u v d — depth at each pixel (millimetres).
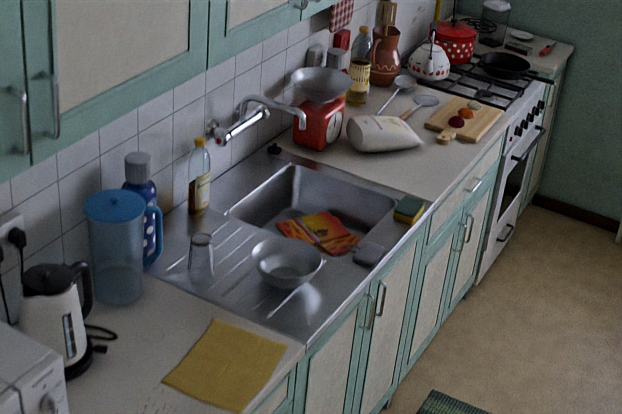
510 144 3447
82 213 2169
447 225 3002
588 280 3941
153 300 2184
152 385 1929
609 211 4296
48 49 1432
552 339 3561
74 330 1886
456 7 4252
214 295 2224
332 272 2351
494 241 3757
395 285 2660
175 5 1710
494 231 3648
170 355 2018
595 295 3846
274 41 2761
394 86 3422
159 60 1724
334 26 2974
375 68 3342
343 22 3028
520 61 3689
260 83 2769
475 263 3584
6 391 1508
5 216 1905
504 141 3379
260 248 2320
